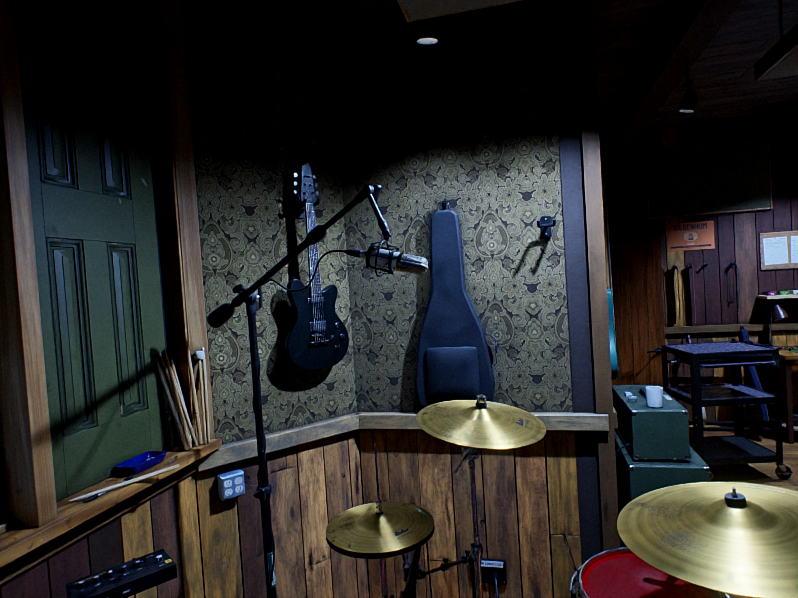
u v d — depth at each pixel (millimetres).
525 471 2531
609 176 5802
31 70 1615
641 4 3011
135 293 1987
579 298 2430
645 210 5730
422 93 2572
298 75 2551
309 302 2445
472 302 2559
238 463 2333
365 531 1627
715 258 5581
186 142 2214
